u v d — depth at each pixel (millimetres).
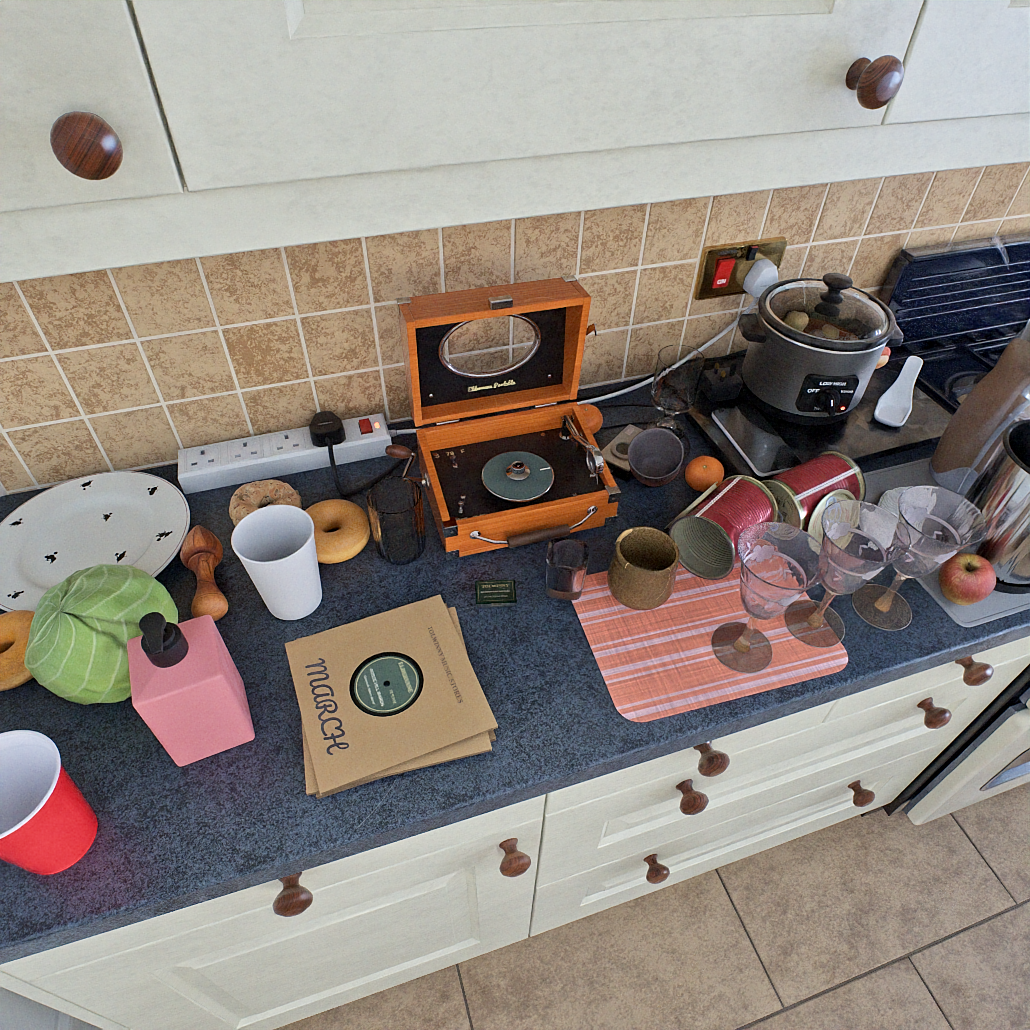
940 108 643
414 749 704
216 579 869
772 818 1218
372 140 513
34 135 447
